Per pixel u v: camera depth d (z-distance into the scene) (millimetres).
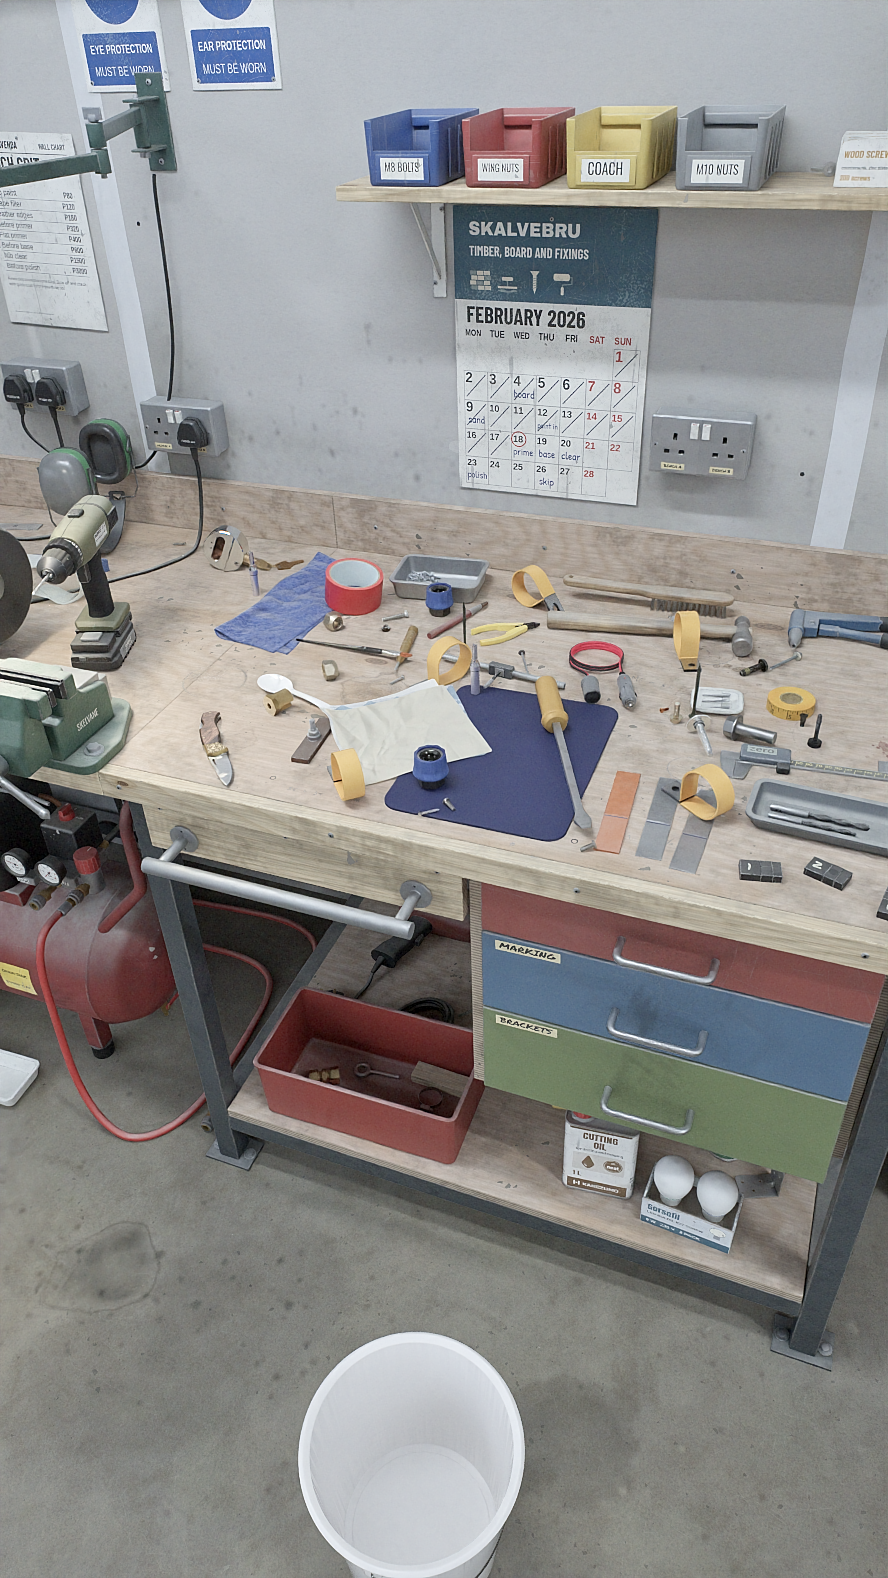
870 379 1490
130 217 1757
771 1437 1561
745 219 1437
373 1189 1911
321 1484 1375
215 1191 1920
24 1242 1854
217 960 2383
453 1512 1497
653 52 1369
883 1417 1577
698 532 1706
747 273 1473
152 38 1582
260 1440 1585
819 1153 1360
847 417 1529
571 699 1508
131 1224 1874
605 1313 1716
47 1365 1685
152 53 1594
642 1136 1794
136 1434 1598
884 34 1276
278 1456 1566
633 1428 1578
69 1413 1626
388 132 1447
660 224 1478
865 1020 1208
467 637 1665
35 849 2030
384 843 1291
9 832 1954
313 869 1399
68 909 1866
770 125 1241
